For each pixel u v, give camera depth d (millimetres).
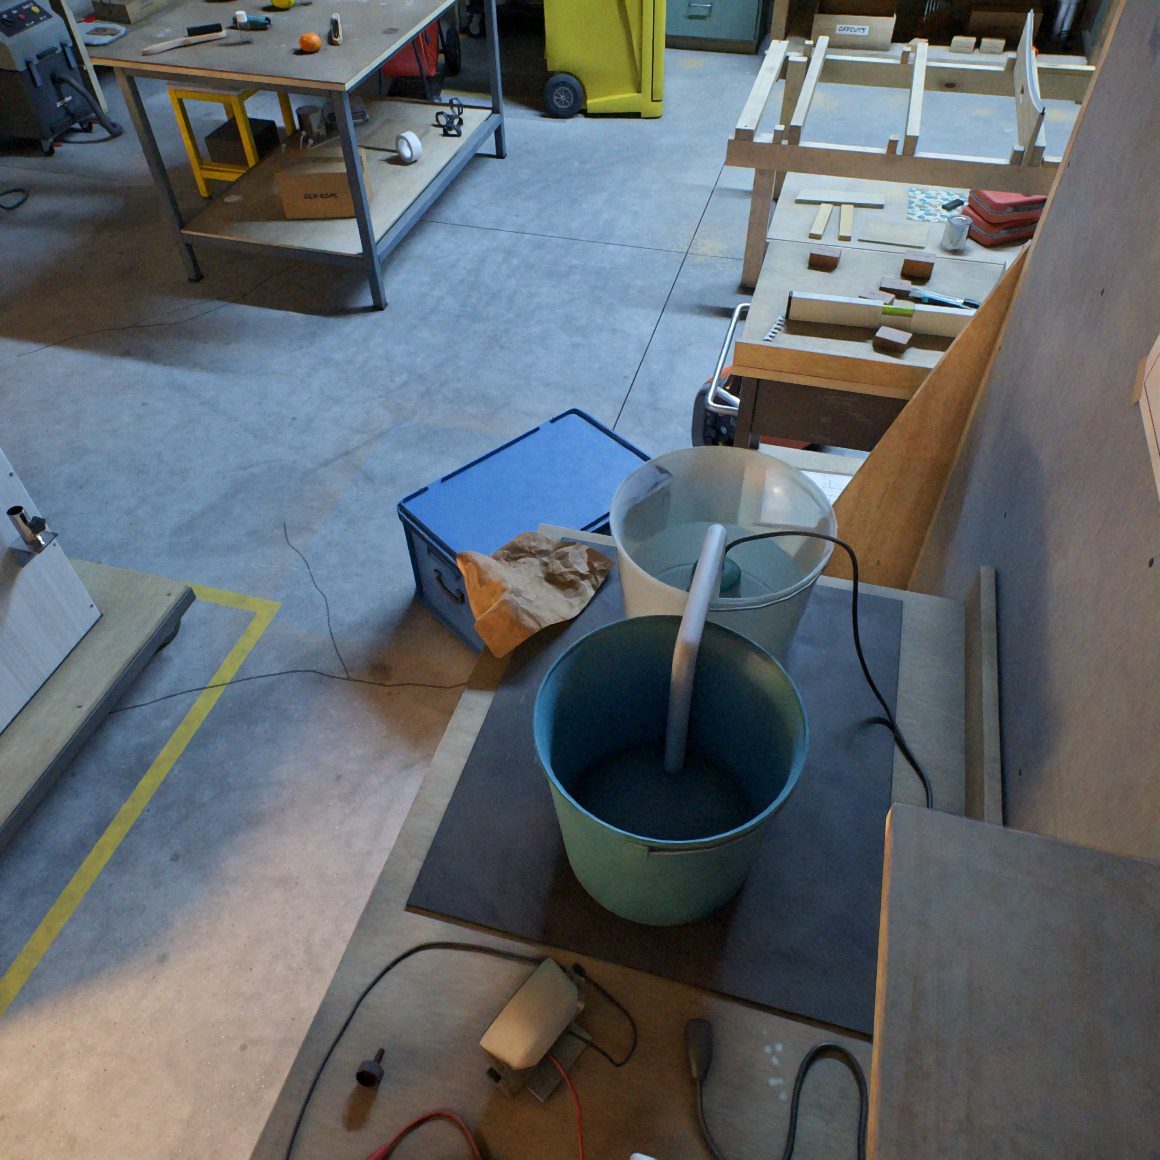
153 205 4087
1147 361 802
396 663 2324
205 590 2505
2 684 1967
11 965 1828
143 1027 1744
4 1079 1690
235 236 3436
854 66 3659
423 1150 814
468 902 961
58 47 4306
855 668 1162
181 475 2835
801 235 3452
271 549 2609
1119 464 824
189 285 3614
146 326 3415
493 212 4010
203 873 1950
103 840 2006
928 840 509
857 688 1141
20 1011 1769
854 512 1837
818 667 1164
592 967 918
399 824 2020
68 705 2038
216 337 3360
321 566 2561
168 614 2240
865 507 1821
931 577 1663
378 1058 856
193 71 2971
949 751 1082
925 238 3401
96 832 2019
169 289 3595
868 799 1036
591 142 4500
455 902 961
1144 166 927
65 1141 1621
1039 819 849
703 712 1006
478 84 5040
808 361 1685
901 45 4871
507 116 4733
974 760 1030
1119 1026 444
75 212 4045
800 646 1187
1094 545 846
